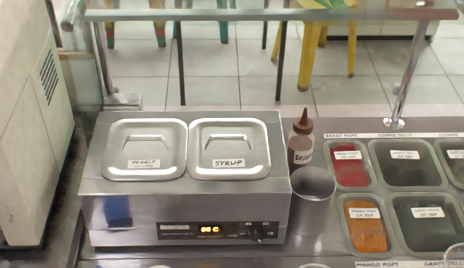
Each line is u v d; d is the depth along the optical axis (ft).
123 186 3.165
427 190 3.903
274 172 3.261
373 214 3.694
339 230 3.628
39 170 3.210
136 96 4.081
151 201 3.168
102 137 3.494
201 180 3.206
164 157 3.346
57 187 3.578
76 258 3.434
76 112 4.314
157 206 3.200
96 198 3.140
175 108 9.030
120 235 3.384
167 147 3.380
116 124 3.569
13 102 2.803
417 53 3.954
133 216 3.259
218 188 3.158
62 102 3.708
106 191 3.134
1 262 3.224
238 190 3.147
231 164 3.301
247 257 3.460
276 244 3.536
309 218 3.459
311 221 3.478
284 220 3.314
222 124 3.585
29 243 3.180
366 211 3.714
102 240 3.416
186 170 3.269
